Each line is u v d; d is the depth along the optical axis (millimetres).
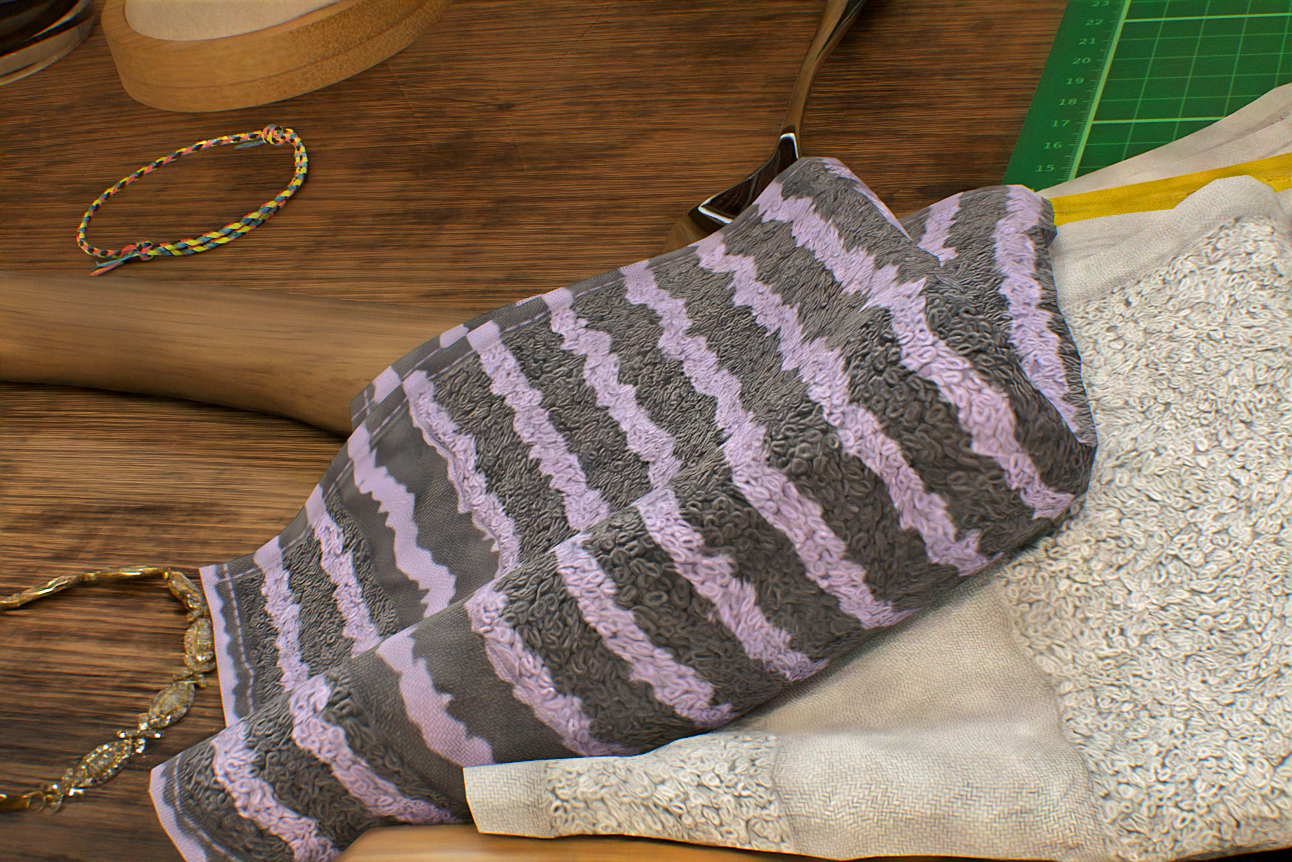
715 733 351
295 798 355
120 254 589
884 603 347
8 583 484
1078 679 342
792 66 599
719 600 345
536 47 642
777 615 346
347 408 477
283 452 502
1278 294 366
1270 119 497
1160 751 328
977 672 349
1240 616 338
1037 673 345
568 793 339
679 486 349
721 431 392
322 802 355
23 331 530
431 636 354
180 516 490
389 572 426
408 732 351
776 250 427
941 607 358
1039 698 342
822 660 354
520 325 445
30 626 469
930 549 343
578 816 339
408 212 579
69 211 623
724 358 408
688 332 422
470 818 365
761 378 393
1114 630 344
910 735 338
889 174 543
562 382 429
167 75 653
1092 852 321
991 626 352
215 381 503
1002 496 340
